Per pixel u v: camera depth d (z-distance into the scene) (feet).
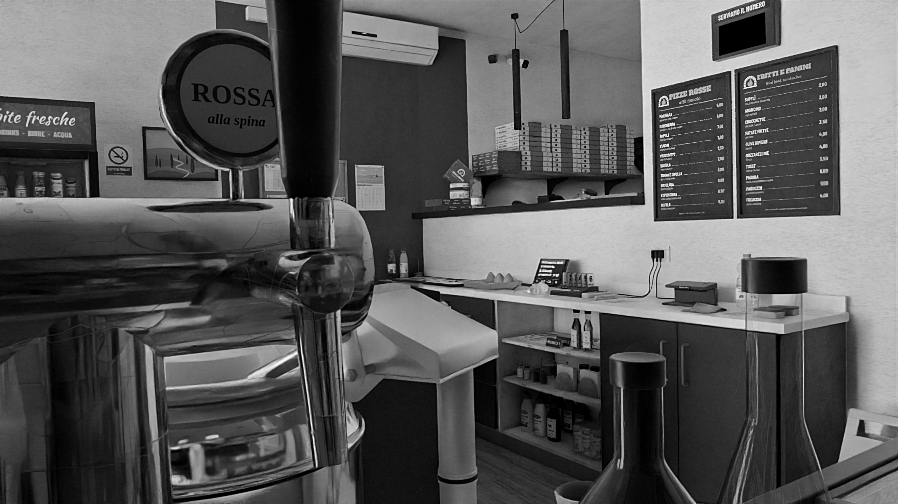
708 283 9.228
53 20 12.581
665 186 10.530
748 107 9.252
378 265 16.444
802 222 8.694
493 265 14.579
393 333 2.193
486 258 14.791
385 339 2.209
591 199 11.507
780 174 8.899
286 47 0.860
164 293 1.005
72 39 12.762
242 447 2.240
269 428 2.312
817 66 8.410
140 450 1.013
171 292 1.011
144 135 13.446
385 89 16.479
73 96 12.790
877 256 7.925
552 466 11.186
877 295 7.943
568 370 10.975
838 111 8.225
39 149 10.563
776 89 8.891
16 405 0.931
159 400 1.062
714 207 9.789
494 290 12.587
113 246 0.976
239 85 1.210
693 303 9.289
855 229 8.128
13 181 12.030
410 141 16.887
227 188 14.423
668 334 8.750
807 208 8.606
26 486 0.933
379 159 16.418
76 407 0.946
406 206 16.851
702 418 8.350
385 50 15.878
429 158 17.201
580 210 12.212
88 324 0.954
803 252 8.700
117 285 0.968
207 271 1.039
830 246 8.397
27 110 10.603
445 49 17.420
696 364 8.395
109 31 13.112
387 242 16.572
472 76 17.900
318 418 0.873
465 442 2.311
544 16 16.644
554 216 12.823
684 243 10.297
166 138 13.707
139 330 1.005
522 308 12.394
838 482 2.857
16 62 12.266
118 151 13.227
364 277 1.188
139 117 13.440
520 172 17.379
